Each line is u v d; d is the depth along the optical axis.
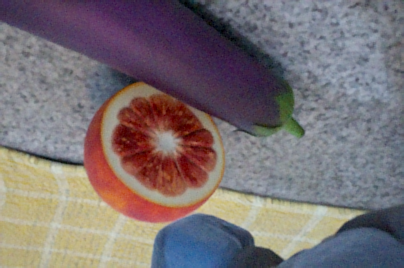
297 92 0.335
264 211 0.428
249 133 0.308
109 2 0.244
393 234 0.073
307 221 0.436
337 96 0.337
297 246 0.469
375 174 0.396
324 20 0.293
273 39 0.305
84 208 0.437
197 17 0.275
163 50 0.261
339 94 0.335
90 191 0.416
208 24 0.283
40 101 0.350
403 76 0.322
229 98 0.283
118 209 0.306
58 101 0.349
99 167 0.294
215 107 0.286
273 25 0.297
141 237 0.468
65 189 0.415
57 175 0.398
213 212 0.429
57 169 0.390
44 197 0.424
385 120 0.352
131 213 0.304
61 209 0.438
